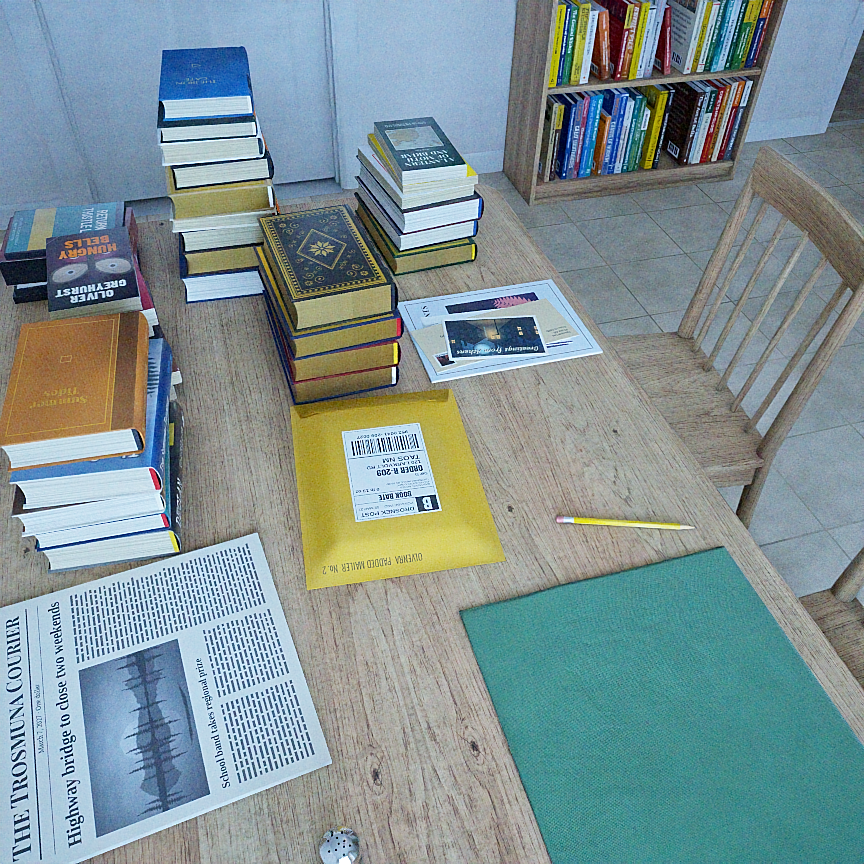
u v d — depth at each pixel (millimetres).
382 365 1093
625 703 794
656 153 3086
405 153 1284
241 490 985
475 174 1287
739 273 2752
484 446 1051
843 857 695
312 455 1015
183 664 806
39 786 717
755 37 2877
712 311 1624
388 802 721
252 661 811
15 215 1282
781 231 1436
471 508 956
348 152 3016
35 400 813
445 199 1293
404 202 1263
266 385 1128
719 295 1601
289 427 1067
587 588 888
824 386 2327
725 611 873
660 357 1677
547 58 2674
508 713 781
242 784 722
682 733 773
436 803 721
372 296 1021
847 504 1999
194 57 1182
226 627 838
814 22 3228
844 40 3326
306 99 2922
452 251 1346
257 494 981
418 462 989
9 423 788
